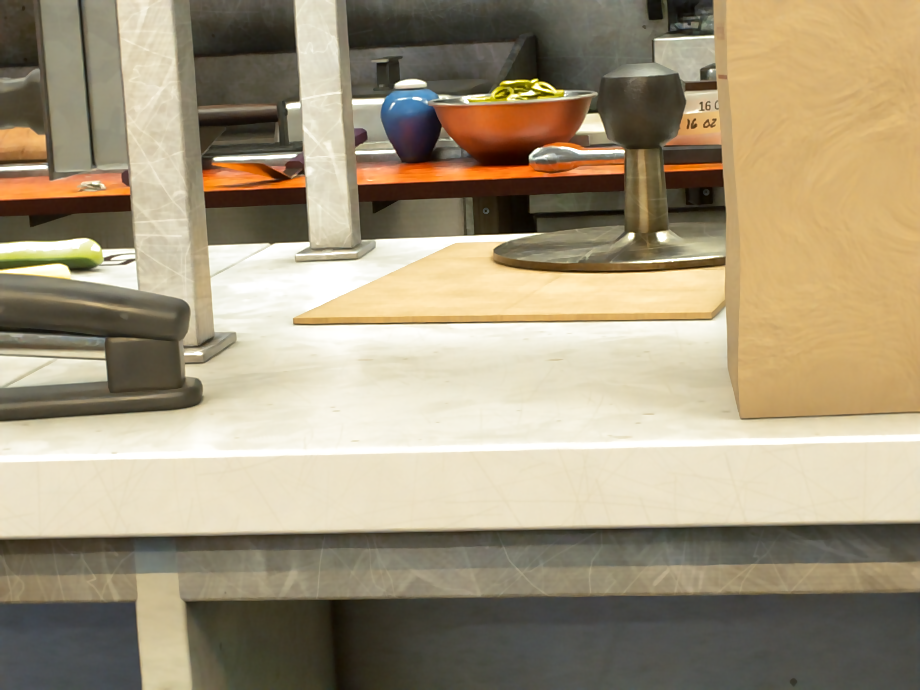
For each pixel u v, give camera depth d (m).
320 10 1.330
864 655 1.044
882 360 0.788
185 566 0.822
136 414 0.872
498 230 2.617
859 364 0.789
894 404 0.790
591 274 1.183
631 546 0.795
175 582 0.824
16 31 3.519
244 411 0.866
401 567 0.810
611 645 1.062
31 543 0.830
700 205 2.643
